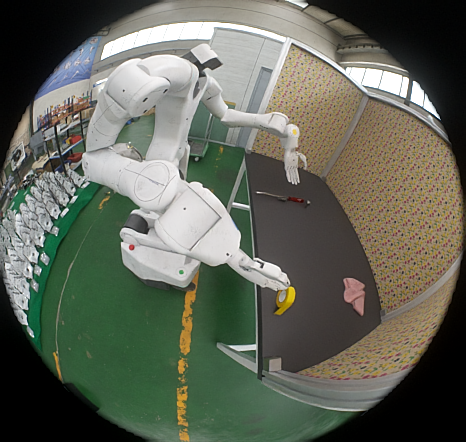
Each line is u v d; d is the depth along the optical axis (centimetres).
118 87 11.1
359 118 65.9
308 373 20.2
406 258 34.7
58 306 46.0
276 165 103.8
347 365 15.1
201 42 295.4
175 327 84.1
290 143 57.1
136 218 82.4
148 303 89.4
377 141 54.8
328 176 113.5
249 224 168.6
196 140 300.2
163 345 71.9
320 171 117.9
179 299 99.2
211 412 37.1
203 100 48.3
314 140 96.0
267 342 30.0
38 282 36.8
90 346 43.6
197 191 19.0
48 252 60.9
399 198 43.5
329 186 111.8
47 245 61.0
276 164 105.2
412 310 16.3
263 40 111.1
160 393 41.4
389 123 38.2
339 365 17.5
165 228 18.8
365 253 66.6
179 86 21.3
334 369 16.5
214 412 37.5
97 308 68.8
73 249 86.7
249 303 110.5
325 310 38.9
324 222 72.4
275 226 59.4
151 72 11.9
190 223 19.1
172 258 82.1
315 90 63.0
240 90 215.7
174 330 82.3
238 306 107.0
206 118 267.3
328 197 96.7
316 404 5.6
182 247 19.3
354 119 69.3
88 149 20.6
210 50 17.9
